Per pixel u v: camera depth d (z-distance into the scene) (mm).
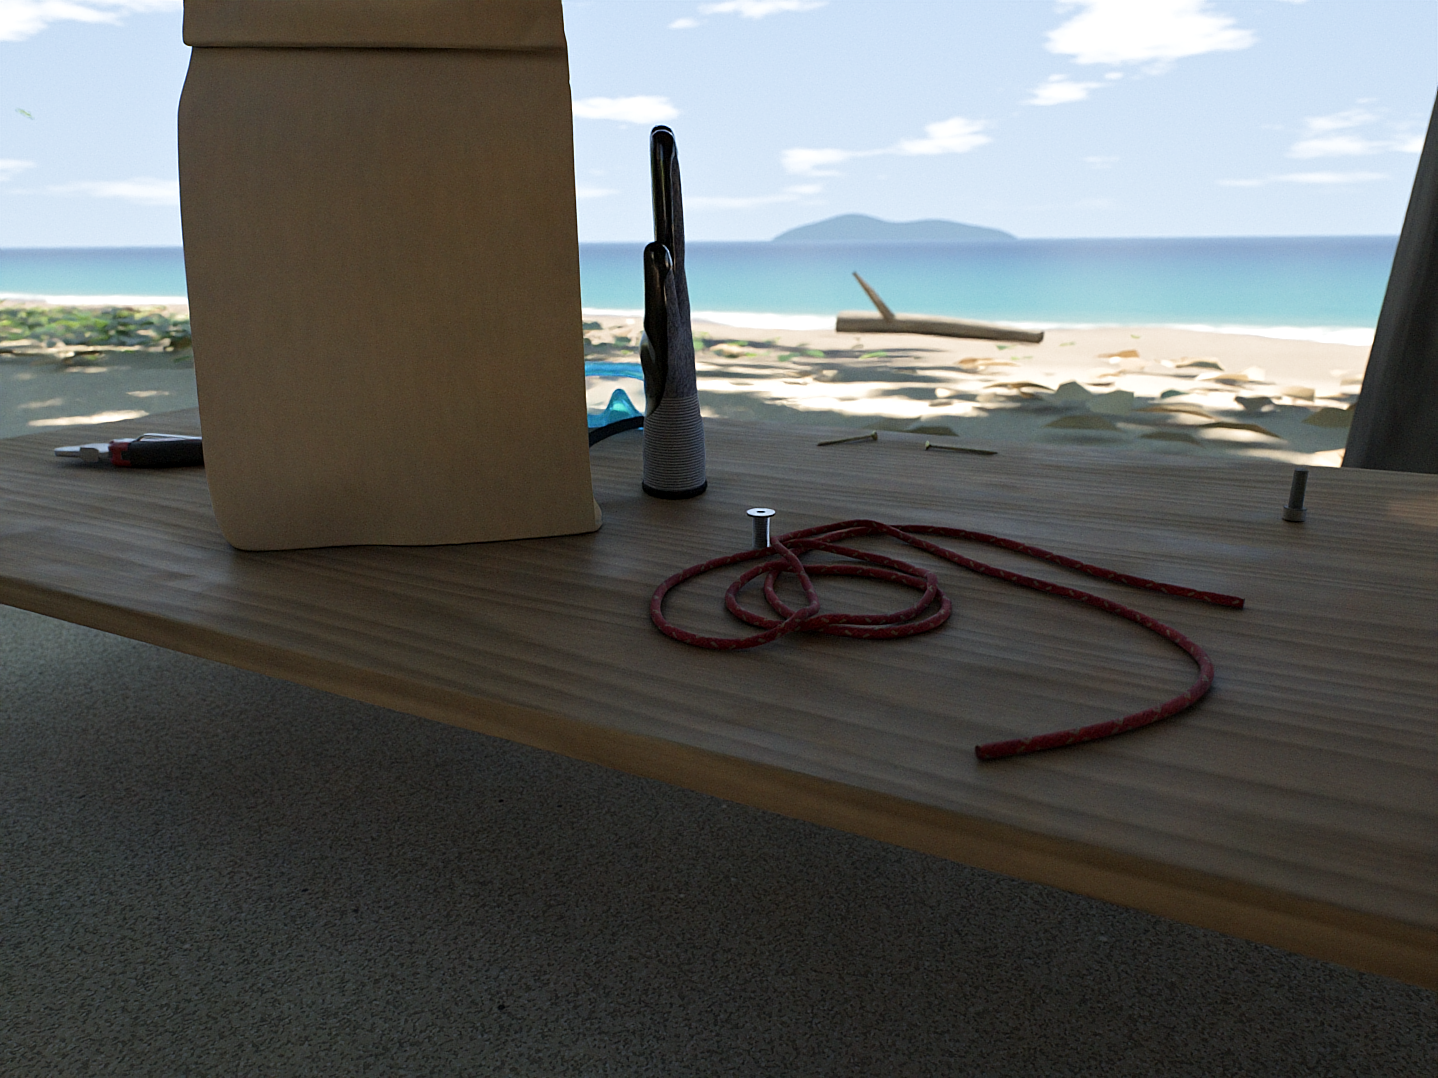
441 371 564
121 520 651
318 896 624
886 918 599
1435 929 257
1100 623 462
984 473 759
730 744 354
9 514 668
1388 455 1374
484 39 552
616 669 417
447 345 561
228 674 947
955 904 611
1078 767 337
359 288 546
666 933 587
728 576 532
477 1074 489
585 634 455
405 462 575
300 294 544
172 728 842
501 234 555
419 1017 525
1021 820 307
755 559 560
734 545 586
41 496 716
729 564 551
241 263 539
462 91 554
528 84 565
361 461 572
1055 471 764
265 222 536
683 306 659
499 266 557
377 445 571
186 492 724
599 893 624
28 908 615
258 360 550
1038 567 542
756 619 460
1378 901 268
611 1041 508
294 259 540
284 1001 537
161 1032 517
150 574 544
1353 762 338
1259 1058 494
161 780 761
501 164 552
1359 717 370
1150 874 286
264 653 452
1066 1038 508
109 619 504
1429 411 1315
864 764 340
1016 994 537
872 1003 532
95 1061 499
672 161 623
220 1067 495
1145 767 337
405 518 583
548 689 399
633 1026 518
